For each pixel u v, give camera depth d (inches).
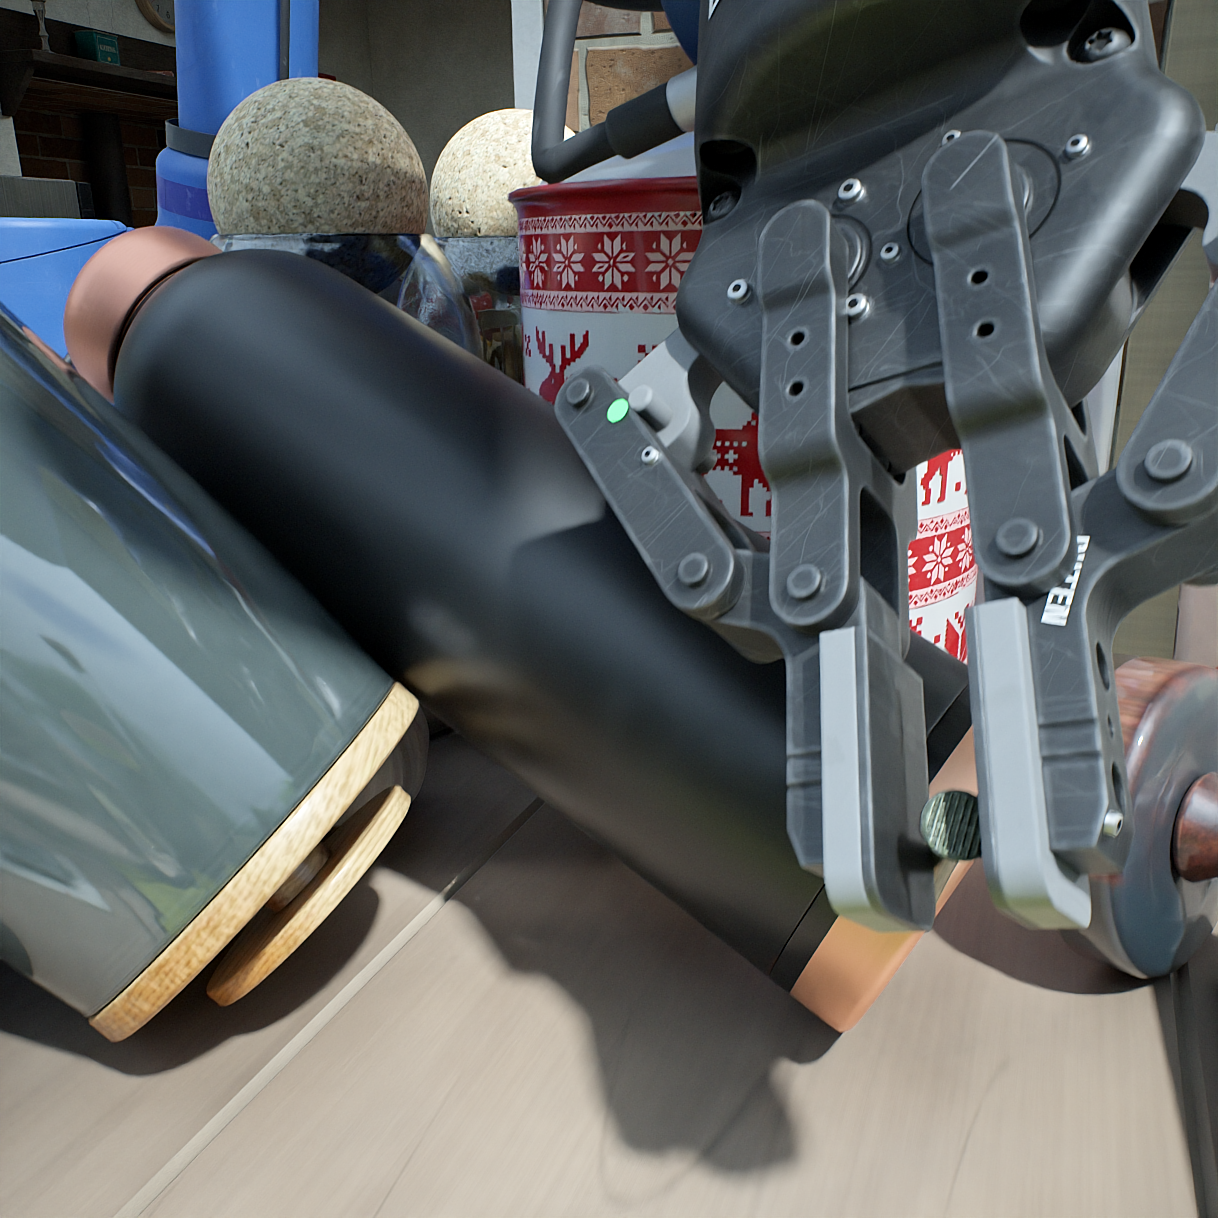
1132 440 5.71
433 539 9.67
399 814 9.83
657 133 9.47
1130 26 6.82
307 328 10.65
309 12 39.02
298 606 9.49
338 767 8.81
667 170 11.28
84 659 8.09
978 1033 9.76
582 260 11.84
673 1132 8.70
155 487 9.06
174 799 8.20
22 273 35.81
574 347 12.21
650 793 8.97
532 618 9.30
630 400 7.80
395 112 191.01
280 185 13.59
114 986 8.51
